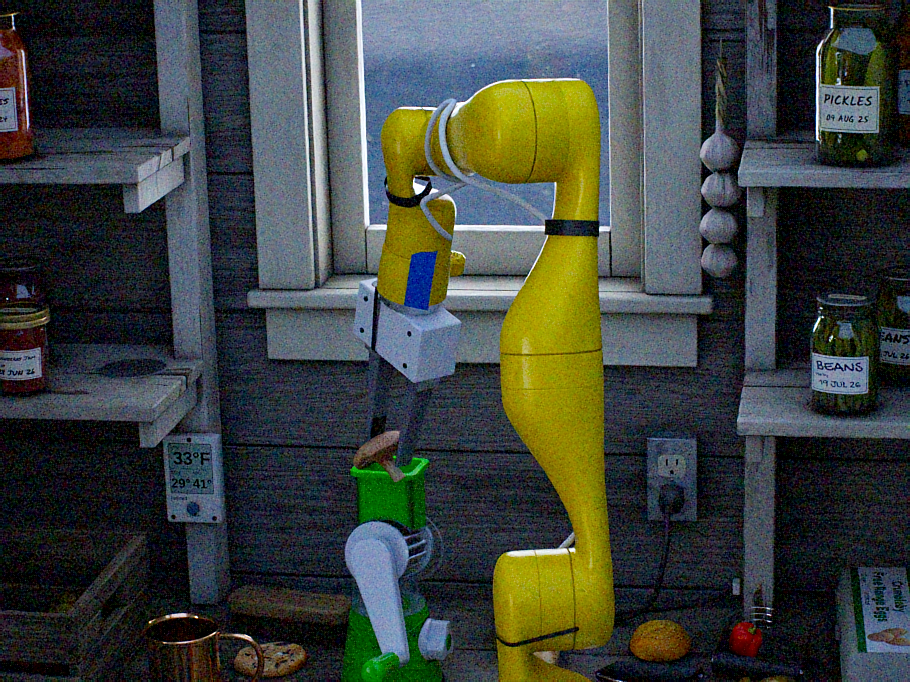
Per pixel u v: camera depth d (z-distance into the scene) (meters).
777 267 2.622
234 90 2.768
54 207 2.845
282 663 2.632
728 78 2.662
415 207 2.272
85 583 2.976
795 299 2.719
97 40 2.780
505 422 2.820
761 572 2.716
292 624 2.732
